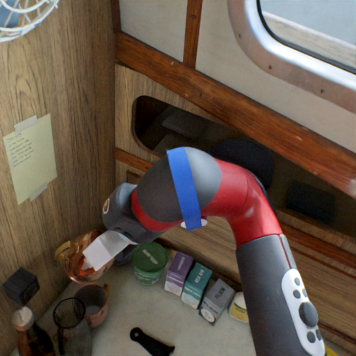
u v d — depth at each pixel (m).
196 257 0.995
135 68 0.685
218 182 0.428
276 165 0.962
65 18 0.539
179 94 0.631
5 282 0.657
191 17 0.535
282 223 0.752
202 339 0.875
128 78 0.724
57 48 0.548
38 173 0.625
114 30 0.670
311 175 0.951
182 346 0.854
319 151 0.485
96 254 0.513
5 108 0.496
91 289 0.864
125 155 0.860
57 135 0.635
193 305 0.928
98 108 0.732
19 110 0.523
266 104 0.531
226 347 0.869
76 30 0.573
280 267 0.440
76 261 0.600
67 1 0.529
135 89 0.733
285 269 0.440
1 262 0.625
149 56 0.641
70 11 0.543
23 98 0.521
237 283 0.968
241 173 0.478
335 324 0.897
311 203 0.814
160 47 0.634
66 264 0.630
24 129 0.548
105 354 0.812
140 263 0.922
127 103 0.766
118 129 0.828
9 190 0.571
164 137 0.950
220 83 0.571
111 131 0.826
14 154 0.549
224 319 0.926
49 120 0.597
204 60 0.573
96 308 0.892
